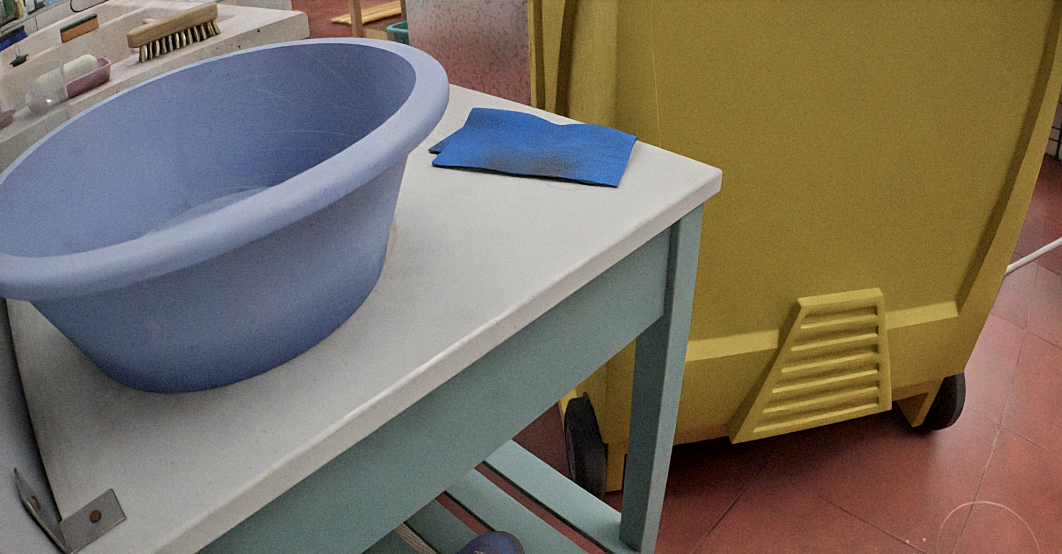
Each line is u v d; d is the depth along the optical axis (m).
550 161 0.520
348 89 0.458
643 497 0.726
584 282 0.426
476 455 0.439
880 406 1.086
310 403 0.320
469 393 0.407
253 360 0.324
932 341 1.060
